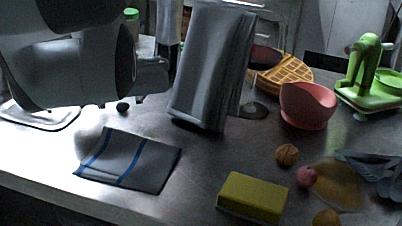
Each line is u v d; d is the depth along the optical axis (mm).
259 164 759
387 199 701
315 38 2850
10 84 526
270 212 611
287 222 636
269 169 749
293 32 2151
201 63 815
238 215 634
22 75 509
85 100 575
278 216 608
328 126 899
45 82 547
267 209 612
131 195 656
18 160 698
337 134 874
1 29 200
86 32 556
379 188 712
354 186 724
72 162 711
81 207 652
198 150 779
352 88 948
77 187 658
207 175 718
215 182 704
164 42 964
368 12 2667
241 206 625
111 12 205
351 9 2690
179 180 700
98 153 728
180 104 836
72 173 684
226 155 774
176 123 853
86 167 696
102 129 757
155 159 717
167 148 740
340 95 969
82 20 200
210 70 801
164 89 801
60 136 773
